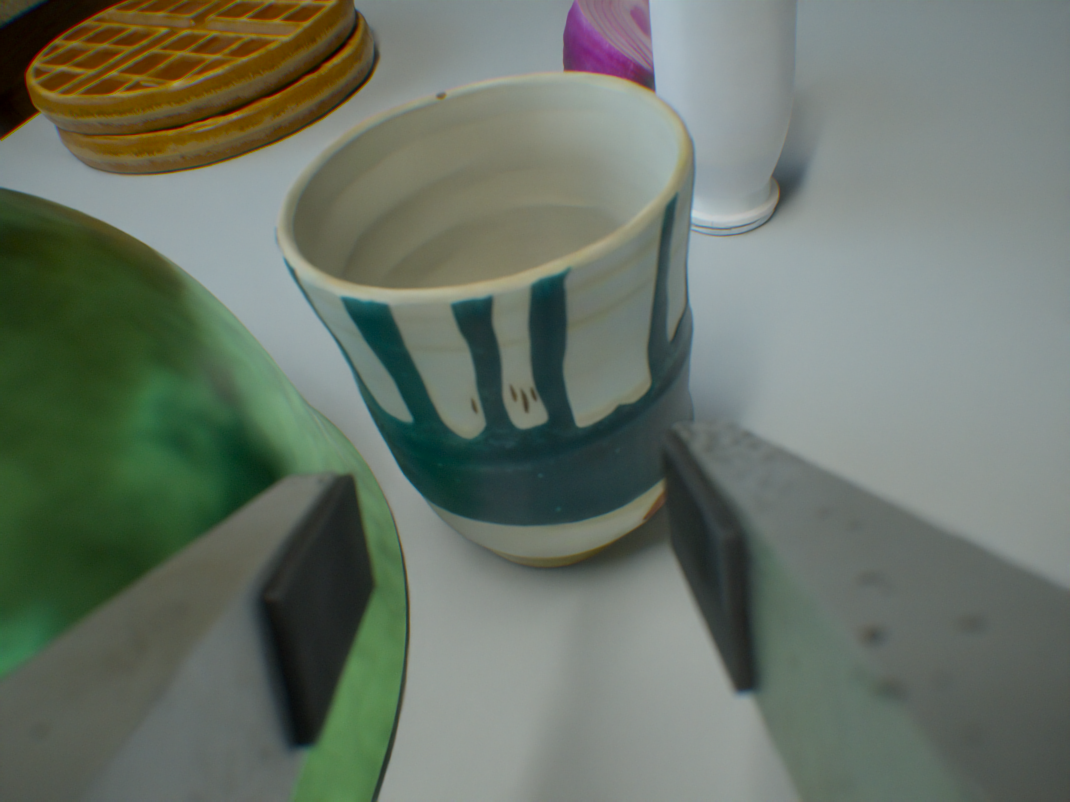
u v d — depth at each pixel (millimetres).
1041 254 264
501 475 168
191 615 64
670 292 159
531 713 188
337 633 85
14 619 122
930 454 218
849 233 289
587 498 177
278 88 417
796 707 60
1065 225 272
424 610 212
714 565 74
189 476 151
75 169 443
